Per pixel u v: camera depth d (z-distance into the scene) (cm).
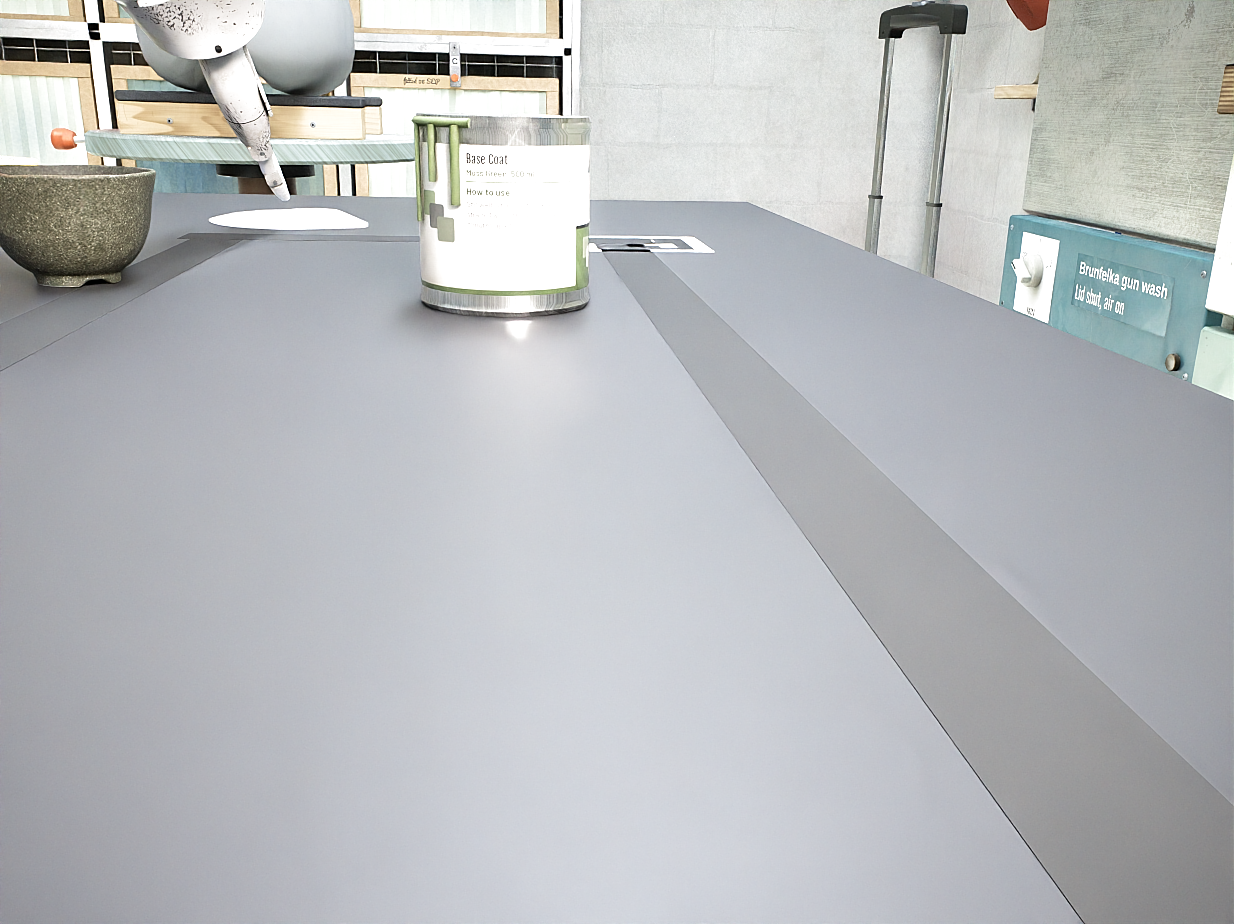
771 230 101.3
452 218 57.6
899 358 51.0
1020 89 196.6
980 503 32.5
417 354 49.8
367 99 192.4
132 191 63.1
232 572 26.8
